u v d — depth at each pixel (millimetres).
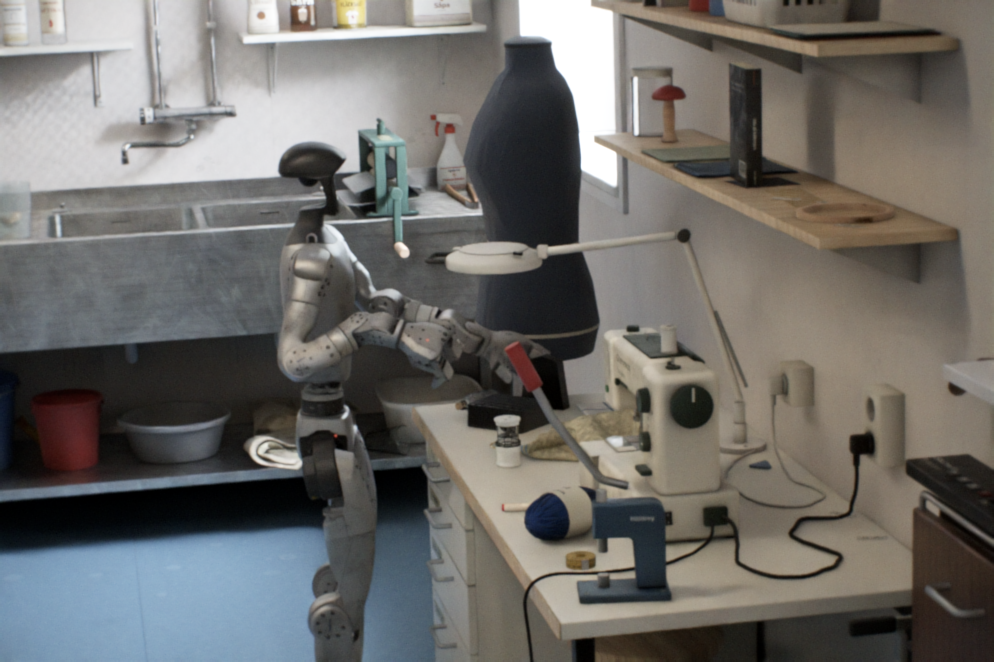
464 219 6229
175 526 6455
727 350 4498
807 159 3913
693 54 4586
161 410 6605
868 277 3649
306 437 4490
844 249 3377
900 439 3536
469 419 4423
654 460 3589
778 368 4169
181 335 6147
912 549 3210
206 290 6136
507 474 4069
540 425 4402
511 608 4256
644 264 5120
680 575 3451
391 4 6693
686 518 3600
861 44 3165
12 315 6048
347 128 6742
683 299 4804
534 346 4612
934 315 3374
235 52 6633
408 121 6773
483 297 4849
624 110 5181
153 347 6760
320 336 4293
